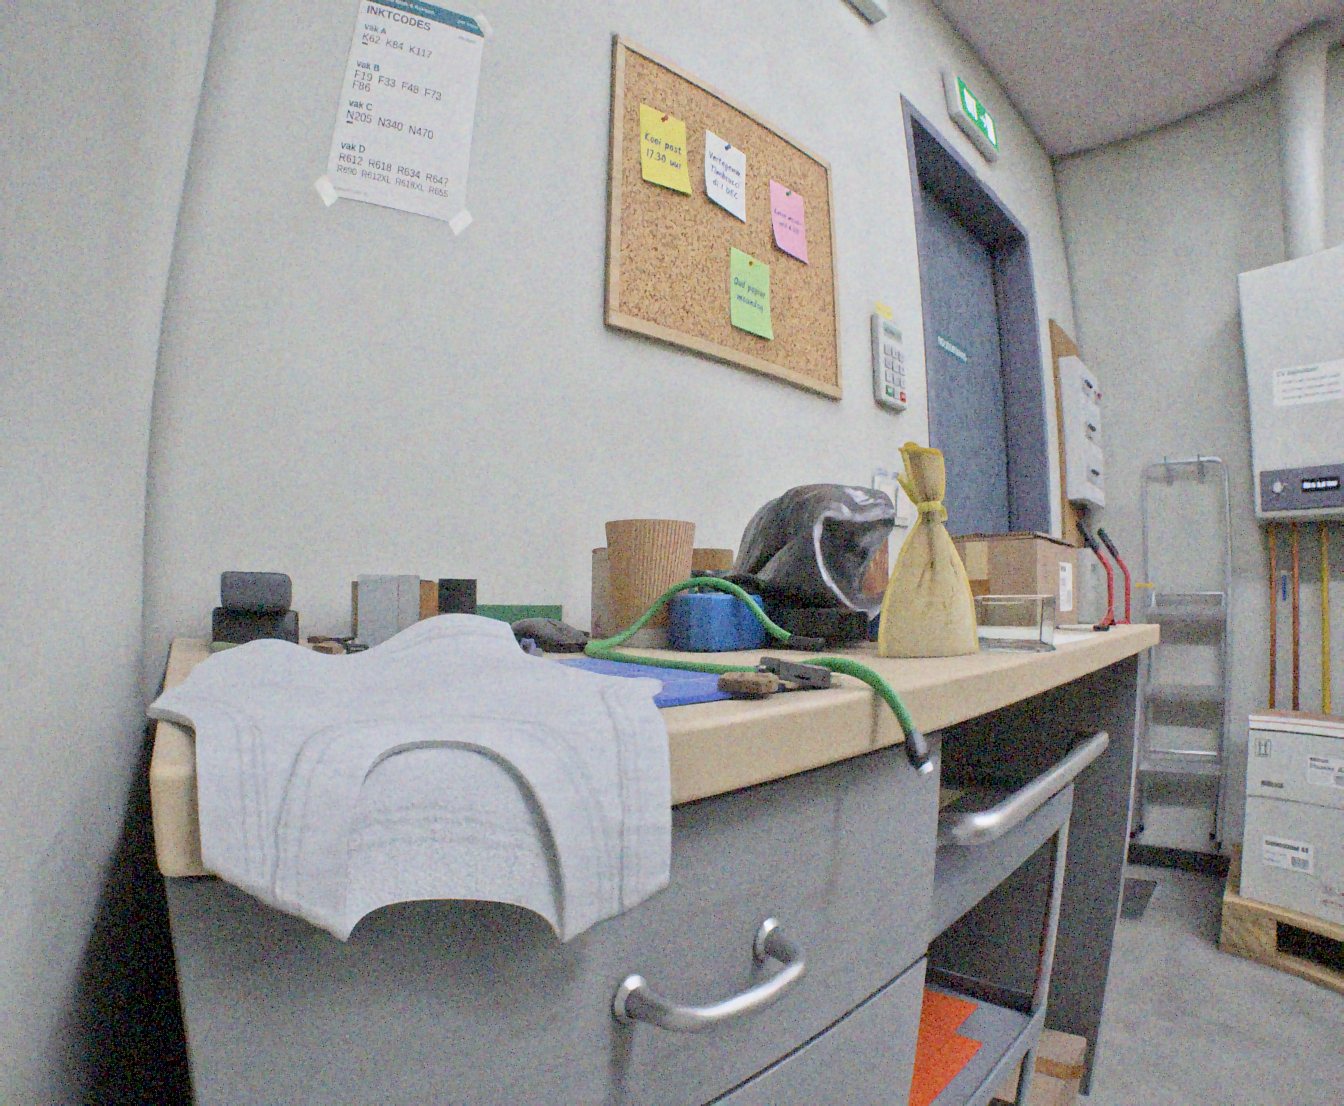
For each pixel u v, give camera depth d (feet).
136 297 1.168
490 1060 0.844
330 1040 0.700
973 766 4.536
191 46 1.480
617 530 2.510
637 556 2.481
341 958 0.723
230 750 0.602
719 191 3.945
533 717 0.874
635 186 3.548
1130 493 8.345
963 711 1.572
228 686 0.910
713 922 1.118
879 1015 1.471
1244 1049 4.123
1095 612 8.166
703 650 2.272
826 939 1.323
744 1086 1.174
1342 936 4.716
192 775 0.571
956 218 7.356
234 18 2.154
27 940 0.496
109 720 1.034
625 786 0.870
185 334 2.138
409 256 2.773
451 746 0.766
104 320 0.811
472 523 2.978
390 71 2.653
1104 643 2.528
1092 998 3.630
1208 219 7.146
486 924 0.855
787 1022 1.247
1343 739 4.909
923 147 6.222
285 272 2.410
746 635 2.385
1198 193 7.223
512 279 3.107
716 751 1.035
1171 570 7.825
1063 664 2.114
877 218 5.179
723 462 3.968
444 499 2.893
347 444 2.612
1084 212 8.671
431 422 2.855
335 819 0.630
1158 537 7.993
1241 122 6.796
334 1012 0.708
